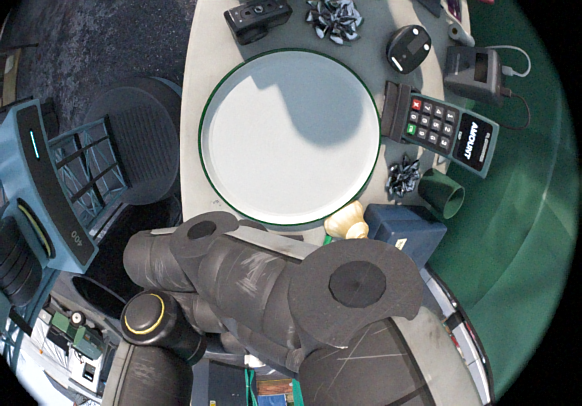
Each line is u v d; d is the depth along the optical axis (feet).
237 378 9.606
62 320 5.603
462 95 0.712
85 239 0.937
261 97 0.791
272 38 0.688
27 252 0.493
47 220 0.633
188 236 0.167
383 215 1.012
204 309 0.207
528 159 0.459
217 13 0.606
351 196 1.036
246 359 8.492
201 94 0.785
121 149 2.206
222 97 0.774
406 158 0.965
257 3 0.481
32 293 0.414
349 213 1.043
